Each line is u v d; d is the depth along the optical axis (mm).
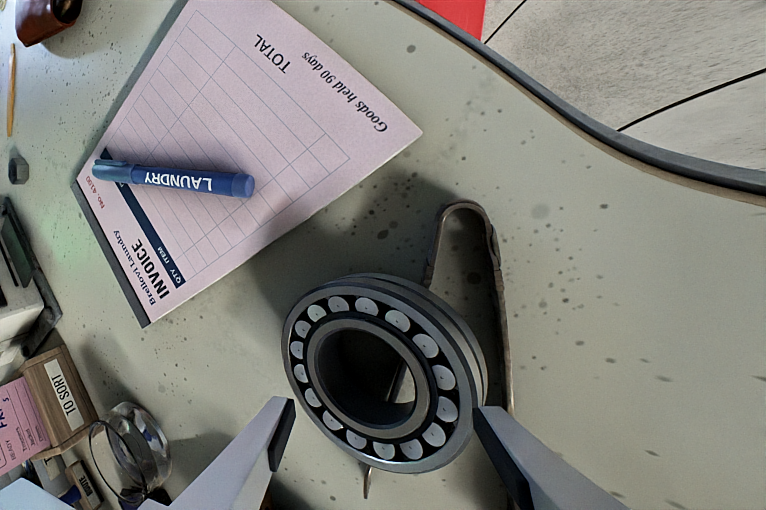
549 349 85
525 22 505
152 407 250
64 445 277
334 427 122
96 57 261
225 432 198
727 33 379
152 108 210
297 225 151
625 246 70
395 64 117
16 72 380
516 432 53
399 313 99
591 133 75
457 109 103
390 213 125
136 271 237
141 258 232
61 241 331
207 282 191
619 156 71
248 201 166
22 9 285
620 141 70
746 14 374
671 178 66
